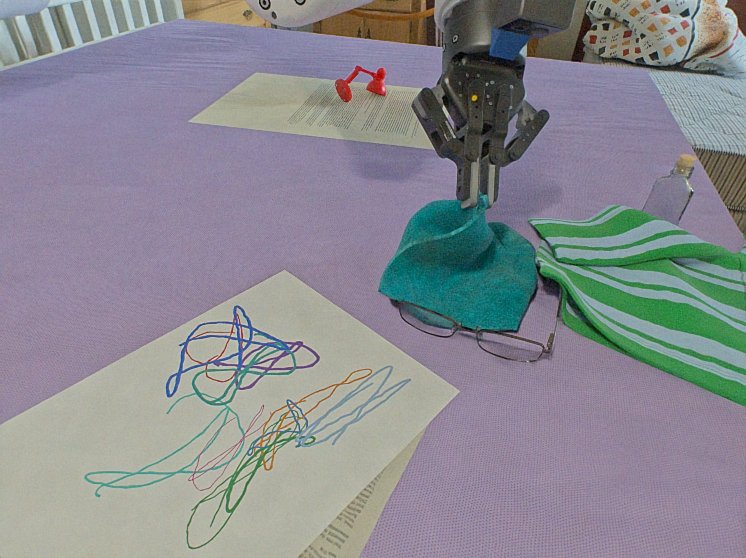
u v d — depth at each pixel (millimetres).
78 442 320
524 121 431
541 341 413
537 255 480
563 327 427
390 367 382
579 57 3395
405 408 352
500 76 420
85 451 315
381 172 658
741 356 396
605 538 285
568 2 334
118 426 331
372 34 3383
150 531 277
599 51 2662
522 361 391
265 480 304
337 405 351
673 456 330
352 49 1191
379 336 409
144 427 331
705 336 409
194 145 705
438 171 667
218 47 1158
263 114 815
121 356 382
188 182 615
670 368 386
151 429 330
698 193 643
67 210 551
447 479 311
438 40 2039
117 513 285
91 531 276
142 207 562
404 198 603
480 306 433
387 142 740
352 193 608
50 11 2075
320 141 734
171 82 933
